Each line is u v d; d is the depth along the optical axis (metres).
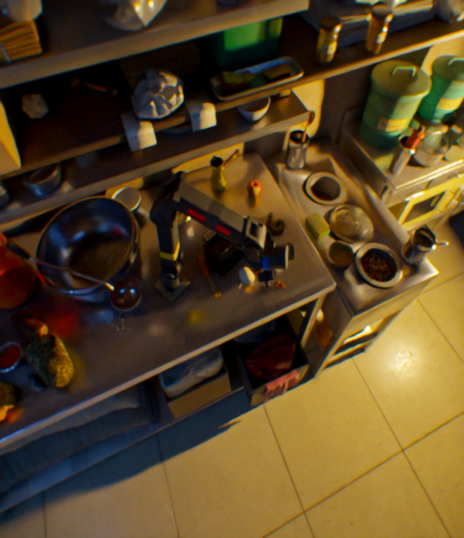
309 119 1.296
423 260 1.183
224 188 1.345
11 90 0.848
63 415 0.940
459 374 1.785
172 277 1.001
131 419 1.490
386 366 1.815
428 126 1.485
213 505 1.511
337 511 1.490
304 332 1.427
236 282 1.126
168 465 1.596
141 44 0.642
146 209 1.303
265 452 1.615
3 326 1.061
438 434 1.639
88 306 1.091
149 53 0.875
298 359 1.565
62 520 1.495
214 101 0.844
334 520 1.473
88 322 1.062
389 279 1.226
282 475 1.565
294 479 1.556
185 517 1.490
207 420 1.695
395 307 1.315
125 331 1.044
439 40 0.995
